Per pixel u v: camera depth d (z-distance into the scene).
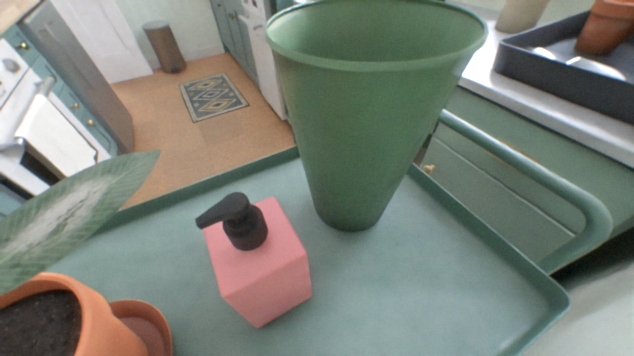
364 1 0.264
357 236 0.356
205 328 0.285
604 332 0.287
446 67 0.156
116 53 2.385
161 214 0.399
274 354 0.265
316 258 0.336
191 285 0.319
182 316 0.295
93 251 0.359
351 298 0.300
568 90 0.440
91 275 0.334
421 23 0.250
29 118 0.753
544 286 0.285
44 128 0.791
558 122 0.419
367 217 0.323
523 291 0.296
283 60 0.180
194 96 2.259
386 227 0.364
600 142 0.382
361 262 0.330
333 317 0.287
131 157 0.198
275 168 0.459
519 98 0.464
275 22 0.225
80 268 0.342
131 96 2.328
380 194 0.278
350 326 0.280
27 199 0.742
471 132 0.330
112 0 2.133
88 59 1.582
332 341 0.271
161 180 1.550
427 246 0.341
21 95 0.848
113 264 0.344
